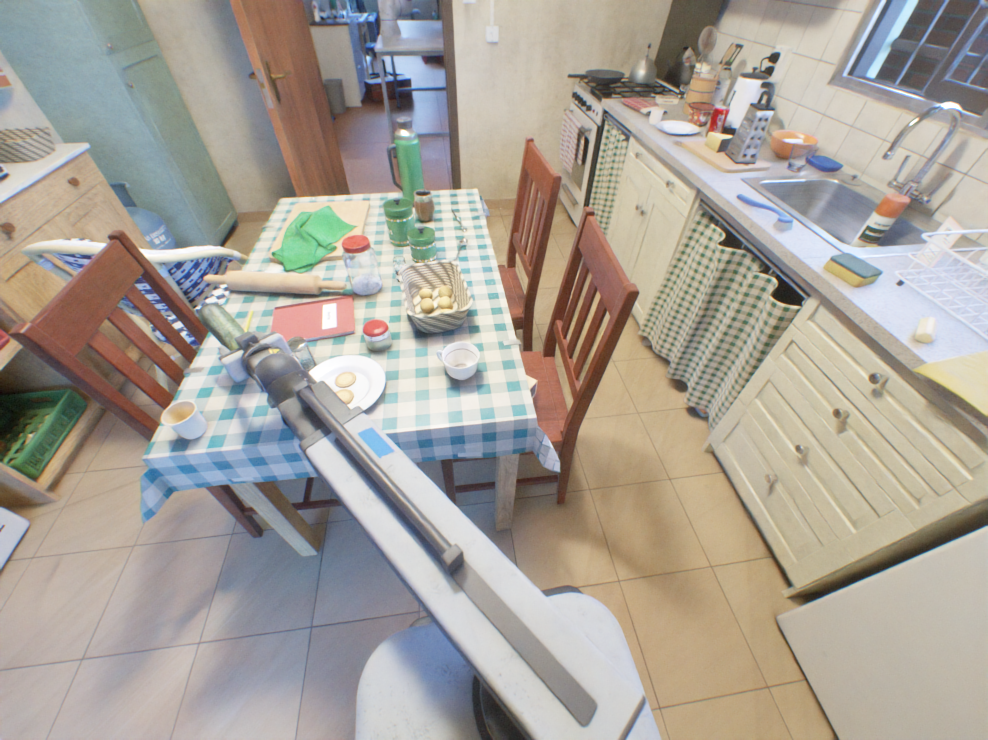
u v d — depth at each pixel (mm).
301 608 1260
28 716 1068
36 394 1602
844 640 985
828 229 1485
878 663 904
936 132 1219
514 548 1395
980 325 887
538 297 2397
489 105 2682
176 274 1293
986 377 774
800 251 1099
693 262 1602
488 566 424
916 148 1276
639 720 456
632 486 1560
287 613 1249
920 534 896
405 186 1481
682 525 1455
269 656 1172
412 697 468
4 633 1198
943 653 772
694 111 1824
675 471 1606
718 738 1057
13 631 1202
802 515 1182
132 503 1489
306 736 1053
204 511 1472
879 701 908
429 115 4984
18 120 1828
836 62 1501
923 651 808
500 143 2865
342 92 4925
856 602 946
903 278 970
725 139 1555
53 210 1551
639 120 1934
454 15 2321
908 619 832
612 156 2172
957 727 757
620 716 341
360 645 1194
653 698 1115
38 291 1469
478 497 1523
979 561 705
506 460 1074
